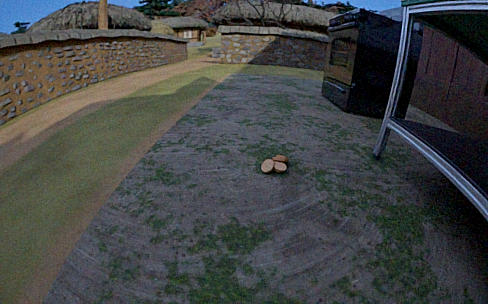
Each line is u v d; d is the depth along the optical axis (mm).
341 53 1845
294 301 338
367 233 491
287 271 401
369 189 669
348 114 1540
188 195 600
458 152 492
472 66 1424
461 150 516
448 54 1817
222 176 697
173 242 445
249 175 712
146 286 334
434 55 2123
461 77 1676
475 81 1435
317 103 1757
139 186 615
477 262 328
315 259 427
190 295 335
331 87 1803
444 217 522
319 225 522
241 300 338
